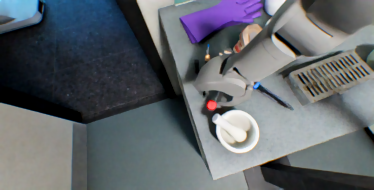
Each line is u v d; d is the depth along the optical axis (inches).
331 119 16.11
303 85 16.30
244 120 15.48
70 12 77.67
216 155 15.51
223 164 15.17
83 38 70.64
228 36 20.95
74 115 52.78
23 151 32.96
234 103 13.27
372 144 47.18
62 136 43.65
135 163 49.40
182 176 47.18
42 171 35.68
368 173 44.47
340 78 16.33
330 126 15.86
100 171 49.17
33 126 36.46
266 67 9.17
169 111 55.14
